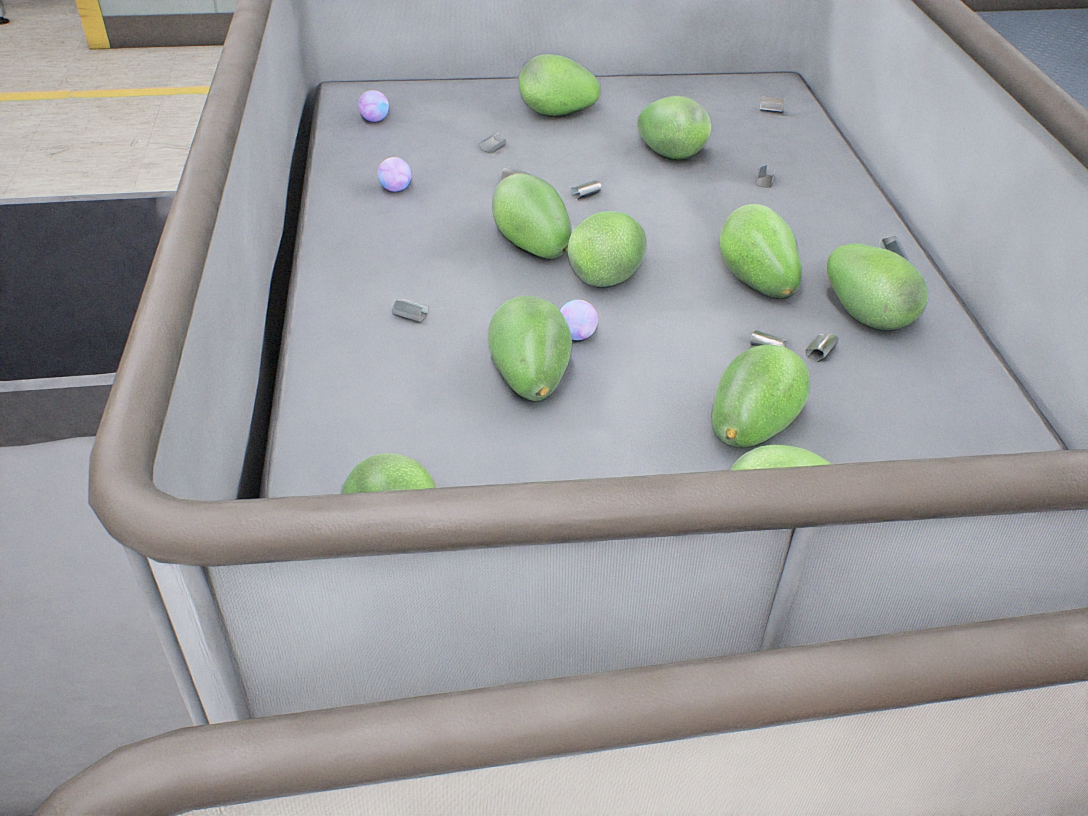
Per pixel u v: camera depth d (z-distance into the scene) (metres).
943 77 1.008
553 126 1.211
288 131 1.151
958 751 0.477
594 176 1.122
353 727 0.382
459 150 1.159
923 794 0.505
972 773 0.498
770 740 0.436
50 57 3.040
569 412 0.825
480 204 1.070
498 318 0.824
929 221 1.059
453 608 0.528
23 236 0.977
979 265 0.965
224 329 0.741
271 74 1.027
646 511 0.475
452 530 0.467
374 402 0.828
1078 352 0.820
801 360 0.788
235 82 0.811
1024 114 0.873
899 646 0.415
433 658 0.555
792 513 0.484
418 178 1.108
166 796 0.367
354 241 1.010
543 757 0.395
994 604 0.577
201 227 0.652
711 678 0.402
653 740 0.399
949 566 0.551
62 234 0.982
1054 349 0.852
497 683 0.576
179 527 0.457
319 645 0.538
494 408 0.827
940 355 0.895
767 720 0.403
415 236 1.019
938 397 0.851
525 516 0.470
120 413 0.510
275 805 0.401
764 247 0.920
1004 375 0.876
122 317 1.046
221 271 0.737
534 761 0.414
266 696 0.568
